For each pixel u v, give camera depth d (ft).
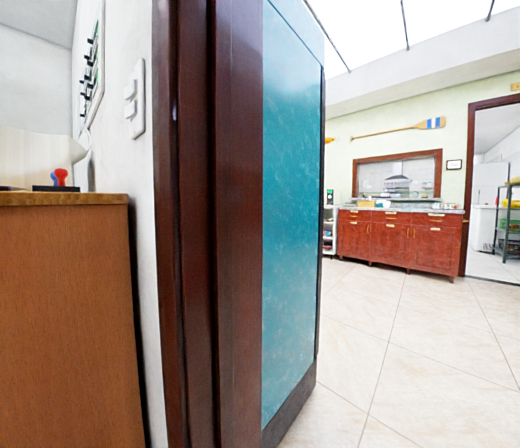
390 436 2.352
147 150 0.998
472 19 5.735
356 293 6.314
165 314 0.815
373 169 24.777
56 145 2.135
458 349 3.763
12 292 0.816
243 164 0.994
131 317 1.195
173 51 0.714
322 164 2.748
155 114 0.784
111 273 1.108
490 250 10.520
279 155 1.949
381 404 2.776
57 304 0.934
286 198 2.081
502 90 6.405
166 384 0.864
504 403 2.615
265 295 1.883
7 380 0.801
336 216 9.780
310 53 2.357
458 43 6.072
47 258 0.903
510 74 6.228
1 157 1.774
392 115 8.842
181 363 0.800
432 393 2.891
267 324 1.932
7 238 0.802
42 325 0.893
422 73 6.815
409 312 5.158
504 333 4.125
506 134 12.425
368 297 6.036
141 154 1.070
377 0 5.400
